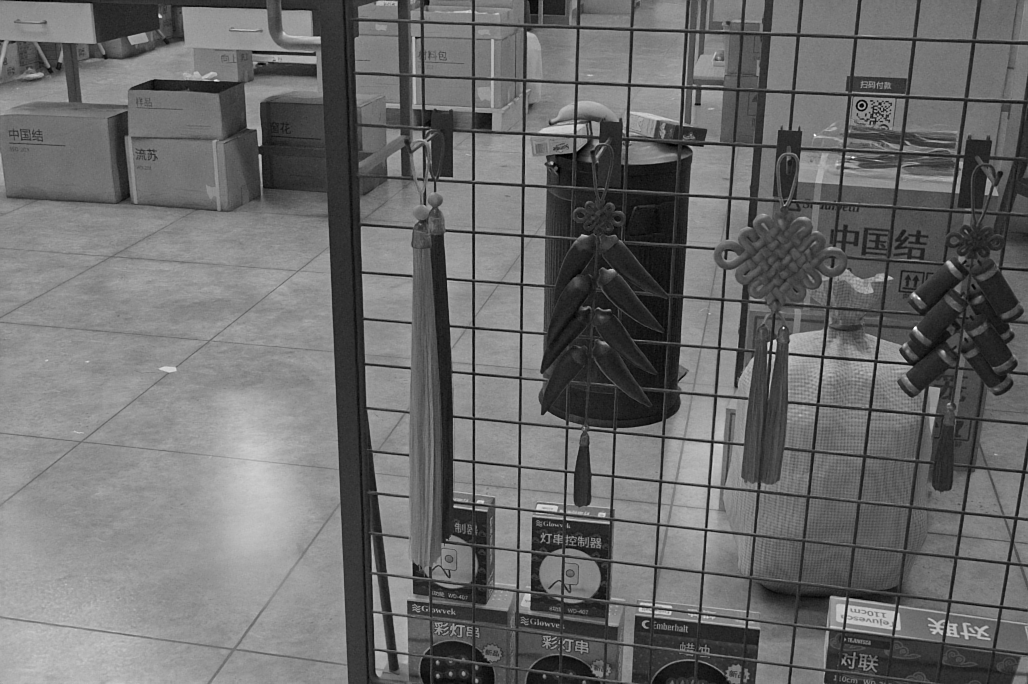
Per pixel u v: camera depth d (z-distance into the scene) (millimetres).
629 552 2105
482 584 1409
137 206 4275
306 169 4478
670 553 2104
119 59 7703
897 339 2347
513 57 5660
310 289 3433
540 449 2483
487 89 5488
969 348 1098
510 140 5441
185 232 3969
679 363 2937
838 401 1837
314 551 2096
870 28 2485
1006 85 2471
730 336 3116
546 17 9758
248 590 1979
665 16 10587
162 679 1757
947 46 2467
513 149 5259
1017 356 3007
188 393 2731
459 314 3250
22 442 2485
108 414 2620
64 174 4295
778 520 1906
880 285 1856
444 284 1208
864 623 1337
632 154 2445
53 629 1870
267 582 2002
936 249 2283
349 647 1411
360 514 1348
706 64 5943
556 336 1171
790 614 1932
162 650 1823
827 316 1175
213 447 2474
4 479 2332
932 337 1090
